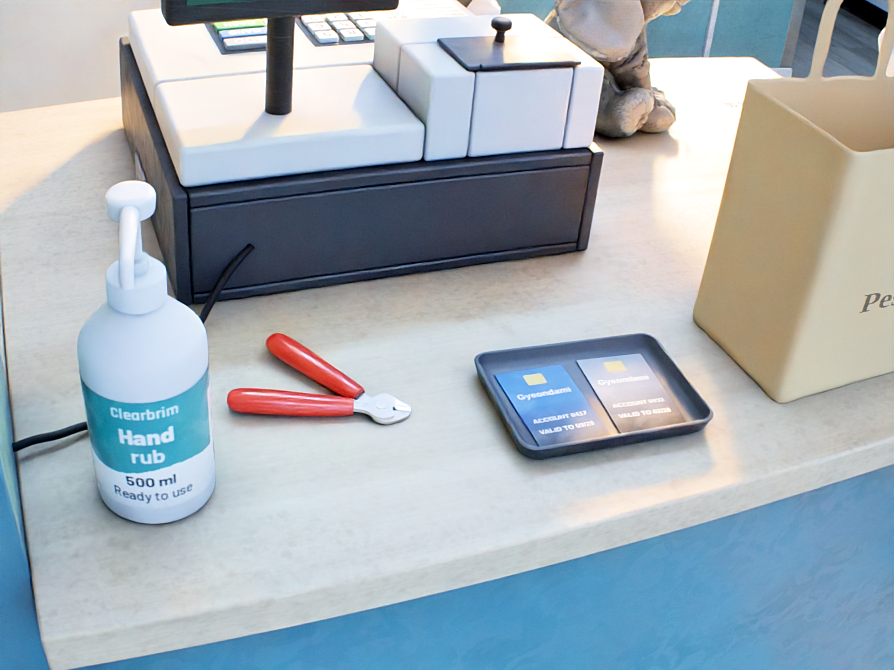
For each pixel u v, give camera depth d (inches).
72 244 34.75
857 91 31.64
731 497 28.00
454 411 29.35
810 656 41.43
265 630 23.90
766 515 33.07
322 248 32.84
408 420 28.87
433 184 33.03
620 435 28.12
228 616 23.16
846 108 31.86
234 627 23.45
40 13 77.72
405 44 33.37
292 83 31.54
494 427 28.93
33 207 36.61
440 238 34.33
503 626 30.88
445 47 32.89
